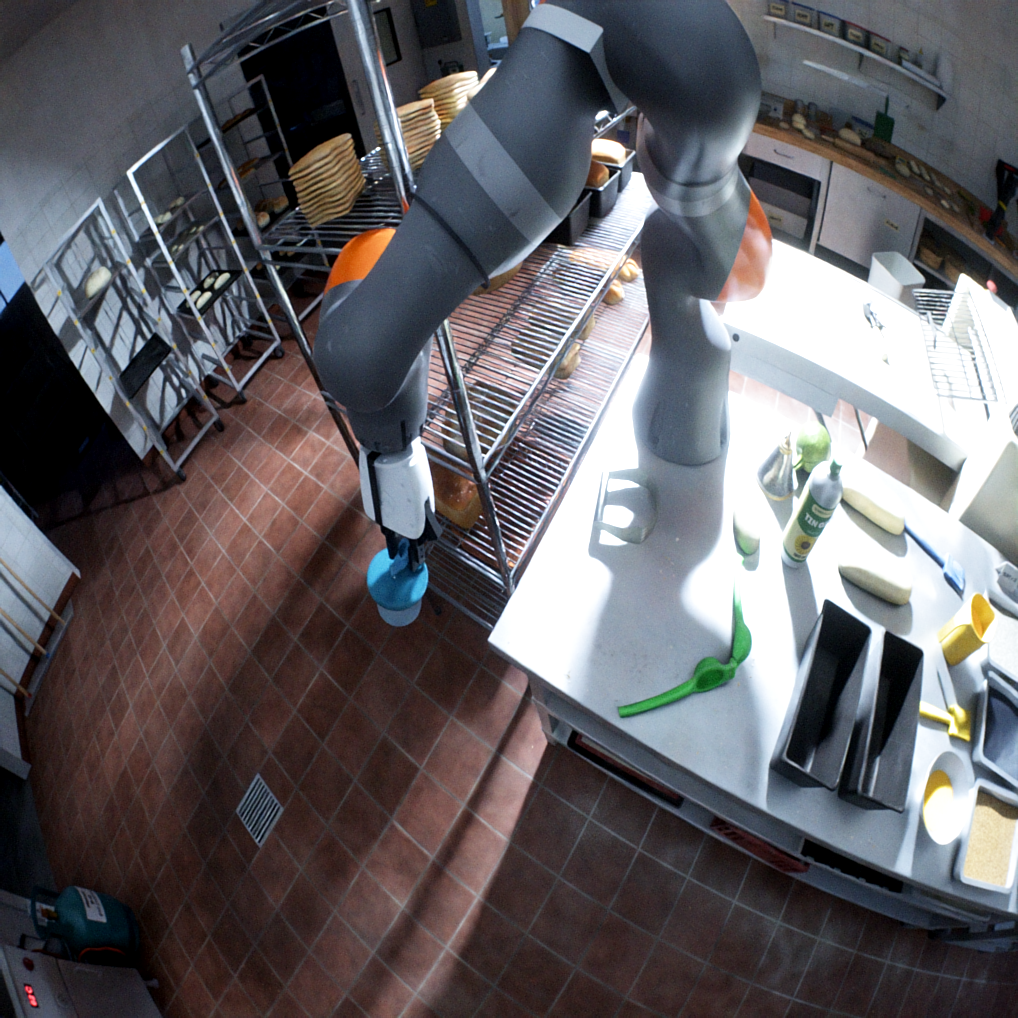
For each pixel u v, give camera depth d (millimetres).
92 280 1661
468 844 1336
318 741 1604
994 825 301
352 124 3429
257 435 2653
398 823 1405
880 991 635
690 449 844
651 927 1078
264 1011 1025
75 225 1381
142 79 1656
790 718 537
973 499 622
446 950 1151
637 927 1089
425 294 368
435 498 1140
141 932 1155
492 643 766
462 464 792
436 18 3113
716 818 1029
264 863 1359
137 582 2251
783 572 710
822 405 968
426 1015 1029
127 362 2426
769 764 556
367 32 314
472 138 319
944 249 1637
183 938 1168
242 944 1176
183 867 1347
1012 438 469
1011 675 399
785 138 1886
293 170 590
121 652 1997
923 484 859
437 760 1505
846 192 1828
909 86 1343
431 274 361
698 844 1181
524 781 1418
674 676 672
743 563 739
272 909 1259
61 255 1682
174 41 1704
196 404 3079
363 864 1338
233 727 1679
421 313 377
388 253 357
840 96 1824
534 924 1161
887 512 661
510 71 302
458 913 1216
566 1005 994
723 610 706
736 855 1124
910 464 900
